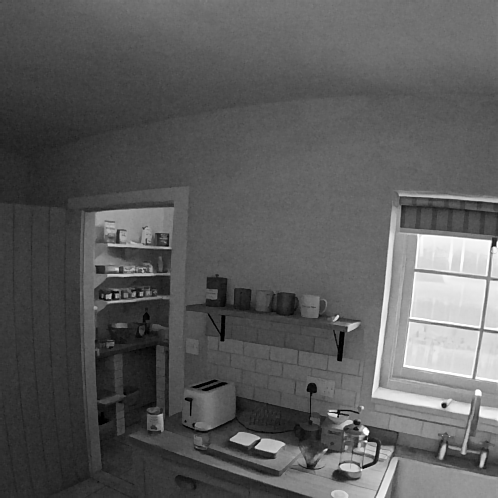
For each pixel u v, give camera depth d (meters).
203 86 1.600
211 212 2.014
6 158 2.512
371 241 1.685
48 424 2.479
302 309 1.727
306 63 1.339
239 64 1.379
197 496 1.584
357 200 1.679
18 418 2.279
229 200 1.956
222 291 1.898
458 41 1.032
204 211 2.031
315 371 1.890
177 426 1.821
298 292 1.875
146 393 4.448
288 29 1.104
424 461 1.621
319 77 1.452
